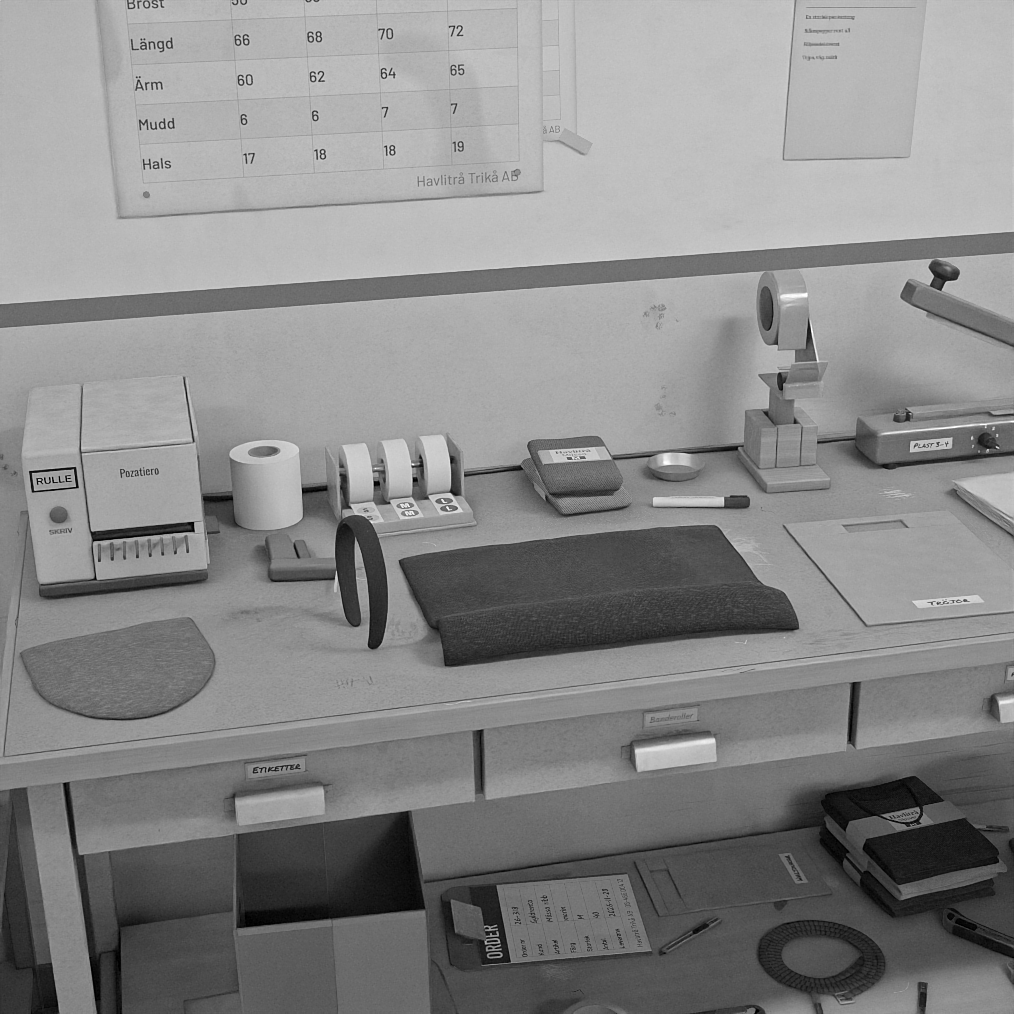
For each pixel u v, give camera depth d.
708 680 1.994
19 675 2.018
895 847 2.768
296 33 2.341
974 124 2.623
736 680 2.003
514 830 2.920
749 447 2.607
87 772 1.858
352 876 2.605
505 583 2.186
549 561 2.271
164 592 2.229
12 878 2.675
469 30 2.392
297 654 2.057
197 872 2.810
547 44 2.426
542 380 2.620
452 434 2.620
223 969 2.649
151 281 2.429
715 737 2.067
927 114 2.599
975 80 2.596
